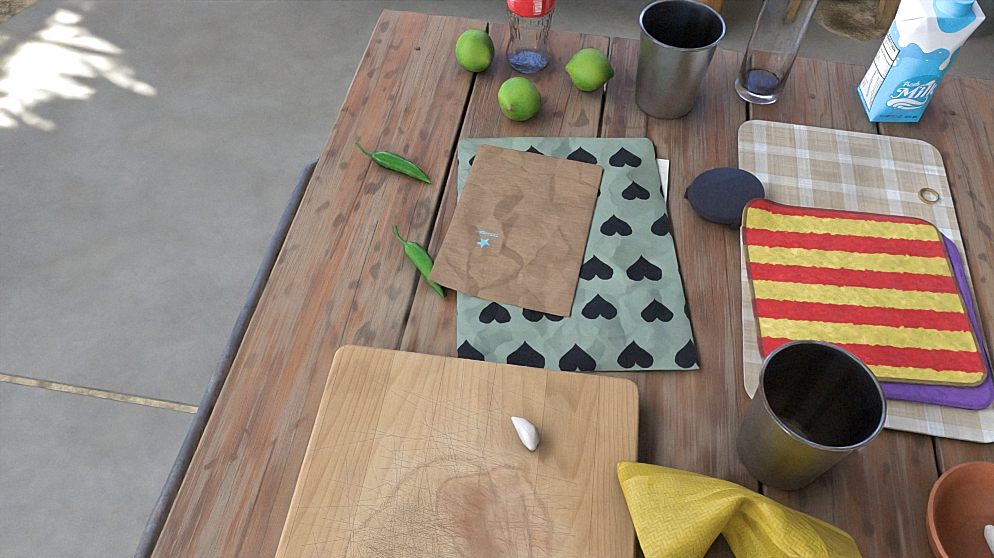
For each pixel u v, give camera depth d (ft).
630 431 1.967
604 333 2.210
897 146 2.670
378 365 2.069
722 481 1.783
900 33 2.529
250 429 2.035
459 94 2.823
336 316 2.248
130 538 4.654
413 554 1.779
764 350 2.153
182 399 5.202
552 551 1.787
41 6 7.732
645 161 2.613
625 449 1.938
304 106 6.922
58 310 5.607
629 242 2.408
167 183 6.352
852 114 2.790
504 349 2.176
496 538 1.803
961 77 2.917
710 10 2.606
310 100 6.970
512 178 2.556
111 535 4.663
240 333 2.518
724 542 1.880
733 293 2.317
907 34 2.498
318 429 1.958
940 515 1.882
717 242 2.432
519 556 1.779
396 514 1.833
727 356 2.188
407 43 2.992
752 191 2.473
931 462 2.009
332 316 2.247
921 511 1.932
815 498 1.948
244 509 1.910
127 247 5.955
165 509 2.174
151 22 7.605
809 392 1.966
